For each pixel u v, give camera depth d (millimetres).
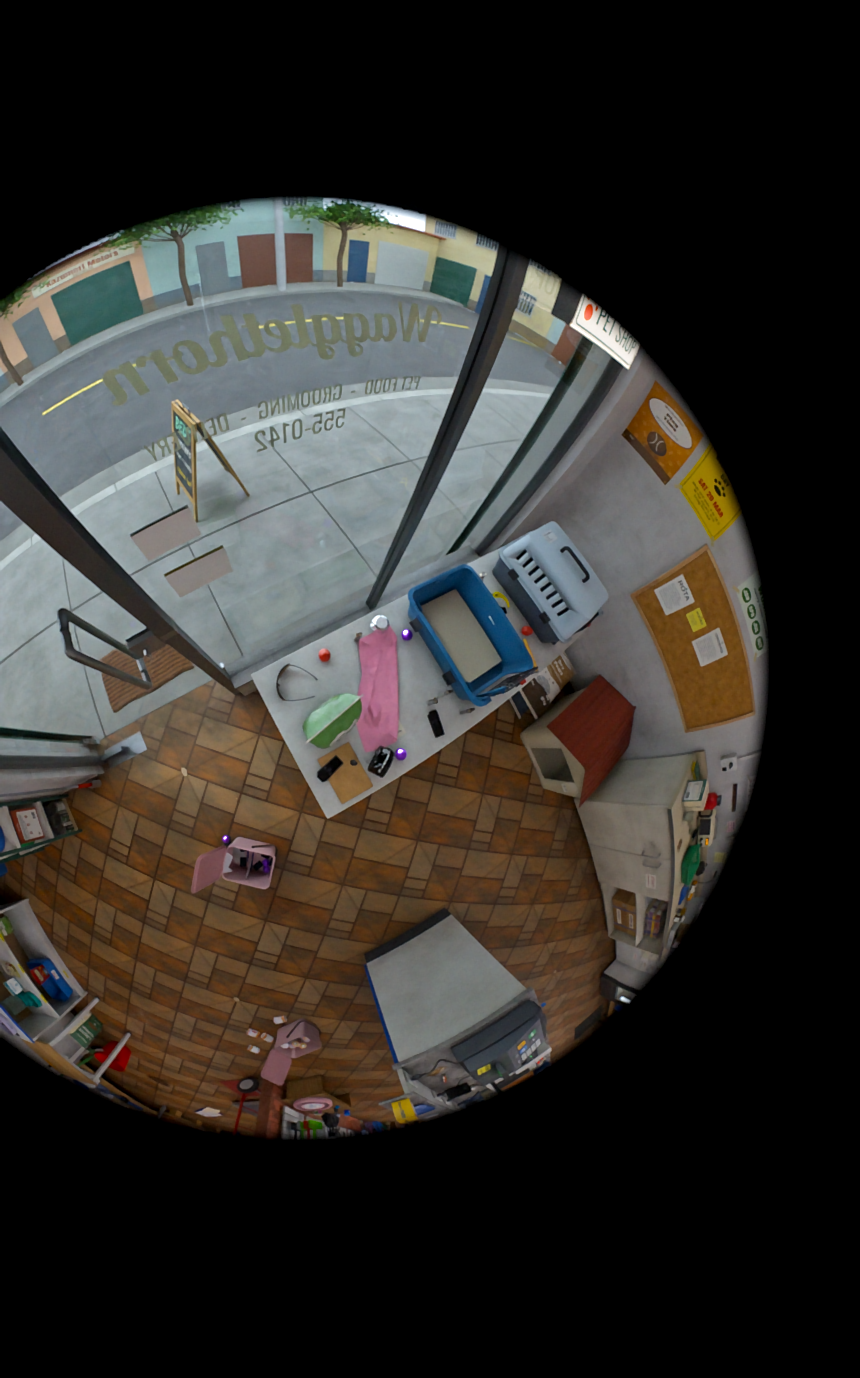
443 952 1062
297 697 1062
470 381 423
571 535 1245
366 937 1385
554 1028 824
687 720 801
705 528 423
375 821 1576
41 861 1473
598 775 1200
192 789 1633
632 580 986
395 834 1553
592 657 1443
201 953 1356
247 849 1376
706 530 422
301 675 1083
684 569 638
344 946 1373
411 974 1018
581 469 943
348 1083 930
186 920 1419
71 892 1428
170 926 1403
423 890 1455
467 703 1047
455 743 1679
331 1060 1055
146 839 1551
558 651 1095
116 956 1312
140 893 1457
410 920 1405
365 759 1004
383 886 1473
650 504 691
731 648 435
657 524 704
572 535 1239
